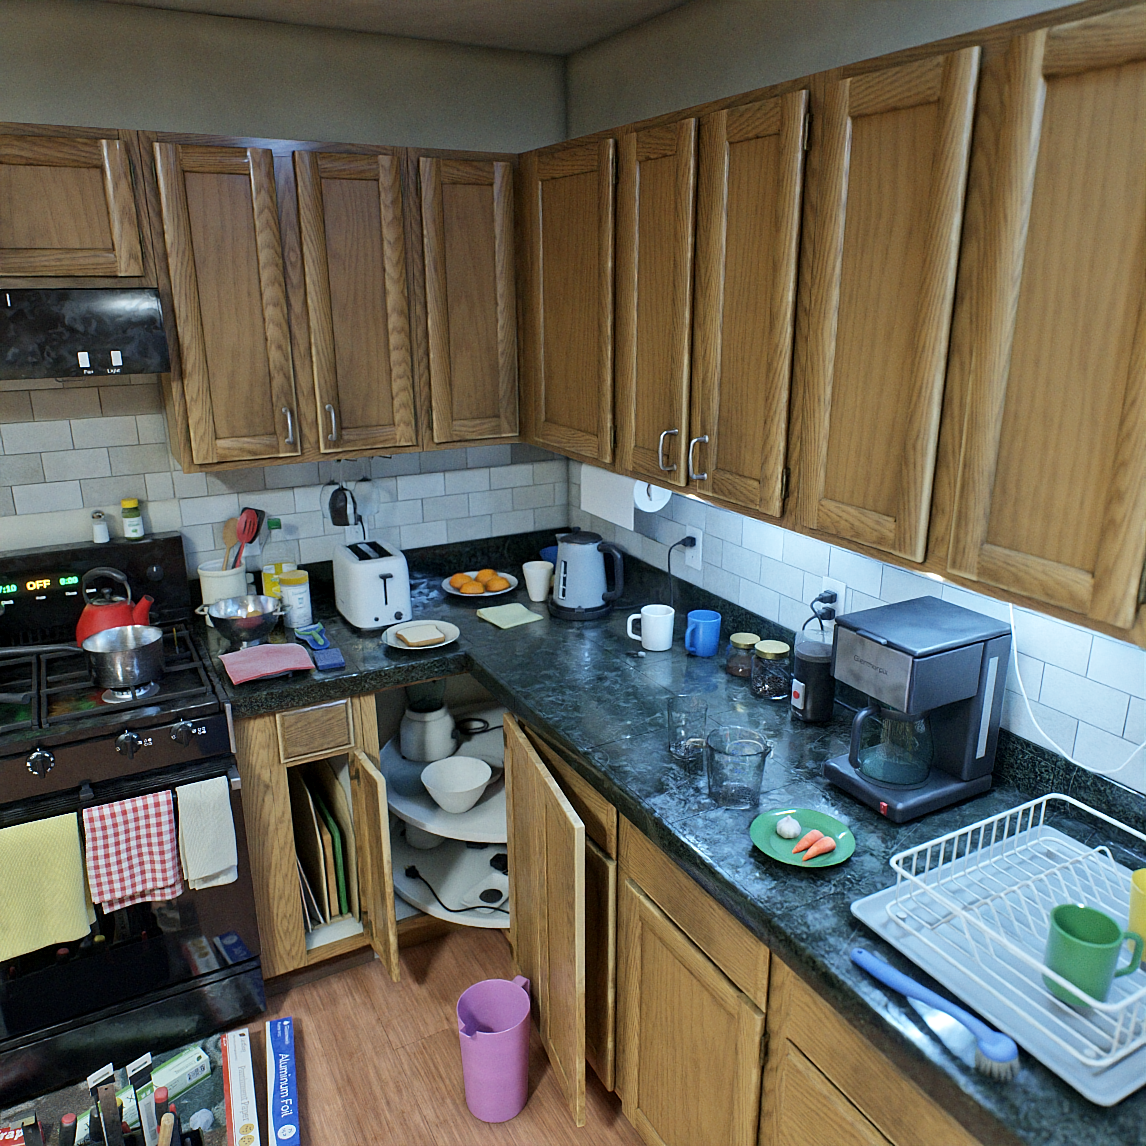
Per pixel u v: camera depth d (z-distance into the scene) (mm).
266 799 2249
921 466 1402
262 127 2408
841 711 2027
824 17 1857
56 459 2379
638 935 1787
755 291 1683
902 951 1281
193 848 2040
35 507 2384
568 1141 2054
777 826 1575
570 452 2430
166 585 2506
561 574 2578
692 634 2314
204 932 2190
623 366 2100
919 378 1381
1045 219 1180
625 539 2841
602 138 2075
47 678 2186
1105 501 1166
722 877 1471
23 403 2312
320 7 2232
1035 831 1555
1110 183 1103
